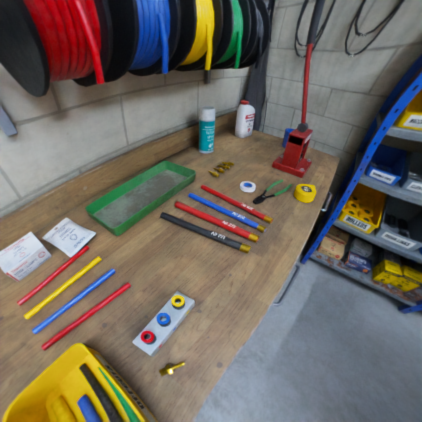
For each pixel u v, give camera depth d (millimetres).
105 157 682
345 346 1020
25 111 413
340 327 1105
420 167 931
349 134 1172
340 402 849
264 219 598
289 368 949
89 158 632
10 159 434
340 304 1224
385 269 1121
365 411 837
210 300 424
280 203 671
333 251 1334
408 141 994
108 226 529
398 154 953
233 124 1208
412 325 1107
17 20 201
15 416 232
